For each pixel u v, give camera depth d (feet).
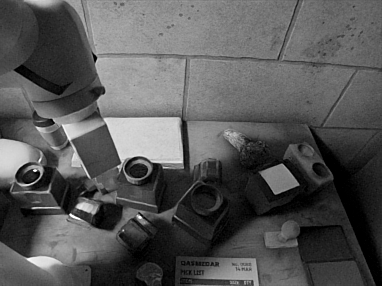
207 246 1.539
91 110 0.902
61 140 1.921
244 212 1.718
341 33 1.638
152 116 2.249
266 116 2.262
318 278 1.402
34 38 0.627
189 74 1.913
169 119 2.159
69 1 1.466
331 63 1.826
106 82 1.954
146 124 2.113
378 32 1.622
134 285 1.264
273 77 1.934
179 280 1.403
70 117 0.862
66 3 0.728
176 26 1.617
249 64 1.845
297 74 1.909
